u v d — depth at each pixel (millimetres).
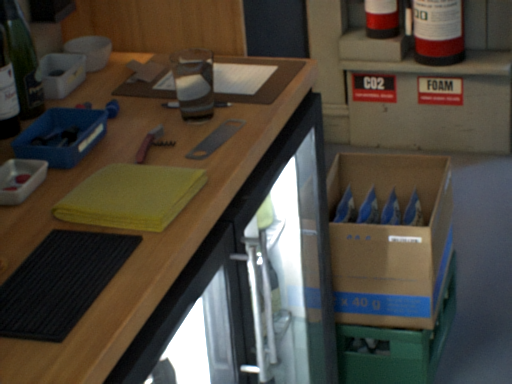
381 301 3133
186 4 2756
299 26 3187
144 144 2339
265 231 2224
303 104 2632
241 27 2743
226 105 2500
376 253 3076
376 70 4371
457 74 4341
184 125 2440
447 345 3415
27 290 1914
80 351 1771
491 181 4249
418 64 4336
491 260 3793
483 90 4340
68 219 2116
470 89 4351
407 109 4447
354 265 3102
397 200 3388
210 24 2761
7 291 1916
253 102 2508
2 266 1983
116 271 1954
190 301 2027
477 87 4341
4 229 2113
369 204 3344
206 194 2173
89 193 2151
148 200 2116
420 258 3054
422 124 4456
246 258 2184
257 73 2643
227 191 2211
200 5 2748
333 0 4389
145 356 1865
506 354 3358
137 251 2013
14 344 1799
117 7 2806
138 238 2033
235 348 2254
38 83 2506
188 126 2435
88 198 2134
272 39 2985
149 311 1912
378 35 4363
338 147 4574
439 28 4245
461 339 3435
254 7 2846
